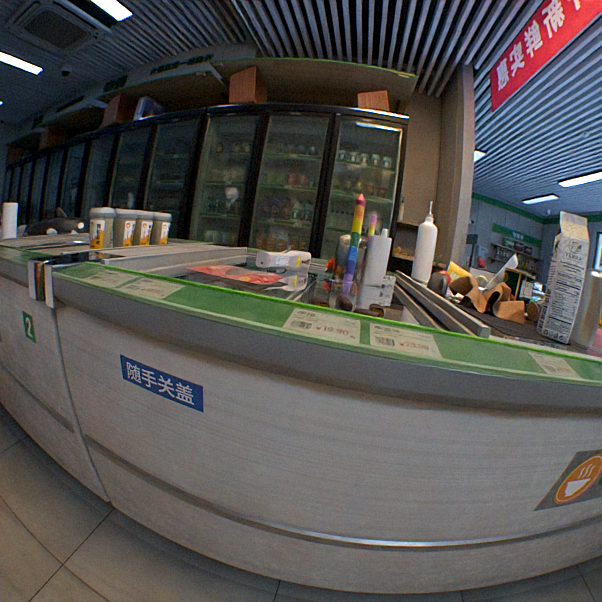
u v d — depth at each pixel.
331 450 0.325
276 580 0.508
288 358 0.275
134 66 2.167
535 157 2.513
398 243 2.699
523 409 0.254
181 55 2.122
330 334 0.281
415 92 2.268
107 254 0.513
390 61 1.819
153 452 0.405
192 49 2.021
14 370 0.526
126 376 0.373
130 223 0.775
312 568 0.415
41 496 0.488
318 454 0.330
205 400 0.347
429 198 2.529
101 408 0.415
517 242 4.994
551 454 0.262
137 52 1.891
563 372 0.233
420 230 0.953
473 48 1.230
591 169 1.912
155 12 1.286
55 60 1.502
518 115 1.852
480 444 0.283
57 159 2.738
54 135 2.698
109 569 0.383
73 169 2.731
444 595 0.415
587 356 0.293
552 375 0.228
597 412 0.227
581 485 0.254
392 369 0.256
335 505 0.349
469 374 0.241
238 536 0.424
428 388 0.253
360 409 0.304
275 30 1.650
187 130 2.299
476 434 0.282
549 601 0.250
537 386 0.225
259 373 0.320
